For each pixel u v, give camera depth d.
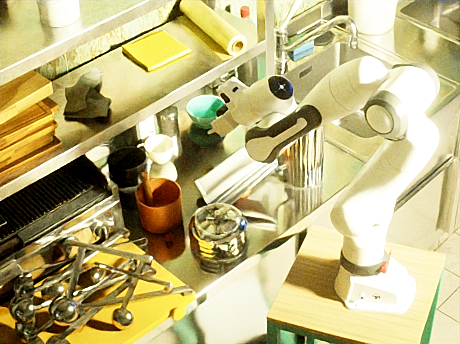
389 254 2.211
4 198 2.105
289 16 3.041
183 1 2.780
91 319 2.075
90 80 2.434
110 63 2.578
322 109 2.008
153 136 2.665
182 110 2.890
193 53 2.622
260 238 2.368
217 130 2.306
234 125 2.272
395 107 1.835
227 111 2.280
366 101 1.967
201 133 2.783
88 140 2.264
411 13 3.543
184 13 2.779
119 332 2.041
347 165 2.637
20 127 2.097
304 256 2.386
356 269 2.172
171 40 2.663
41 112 2.152
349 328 2.150
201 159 2.670
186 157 2.678
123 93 2.445
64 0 2.110
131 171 2.508
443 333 3.061
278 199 2.508
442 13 3.700
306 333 2.173
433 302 2.443
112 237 2.295
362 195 2.016
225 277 2.246
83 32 2.129
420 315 2.179
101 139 2.300
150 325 2.065
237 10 3.048
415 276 2.304
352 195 2.029
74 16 2.154
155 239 2.363
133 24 2.699
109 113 2.363
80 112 2.357
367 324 2.160
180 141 2.747
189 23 2.773
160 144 2.680
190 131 2.792
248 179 2.450
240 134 2.777
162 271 2.230
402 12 3.487
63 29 2.132
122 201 2.499
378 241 2.137
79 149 2.250
